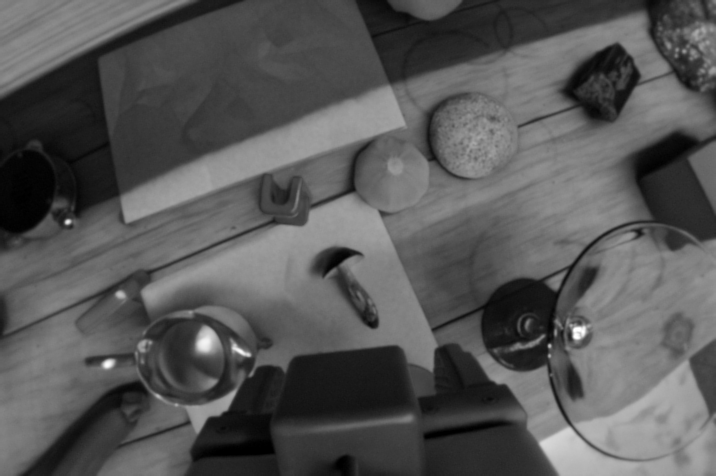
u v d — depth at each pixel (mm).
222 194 363
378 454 87
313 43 375
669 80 386
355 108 367
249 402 149
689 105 383
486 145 335
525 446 97
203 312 291
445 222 362
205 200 362
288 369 112
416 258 358
